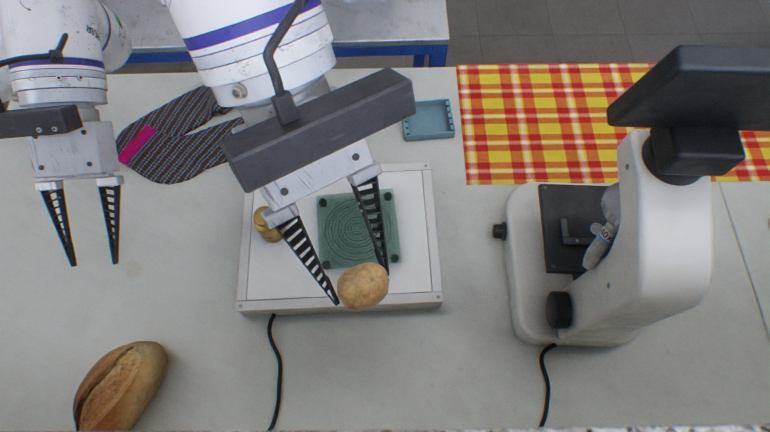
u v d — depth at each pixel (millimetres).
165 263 770
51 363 709
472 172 826
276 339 719
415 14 940
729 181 812
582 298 574
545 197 641
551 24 2141
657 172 439
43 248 783
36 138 578
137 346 664
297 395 687
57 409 683
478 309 733
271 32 298
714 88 331
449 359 704
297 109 300
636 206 451
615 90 891
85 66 561
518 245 715
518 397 681
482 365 700
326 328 725
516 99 886
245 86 314
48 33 532
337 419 673
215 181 828
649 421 665
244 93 316
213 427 671
